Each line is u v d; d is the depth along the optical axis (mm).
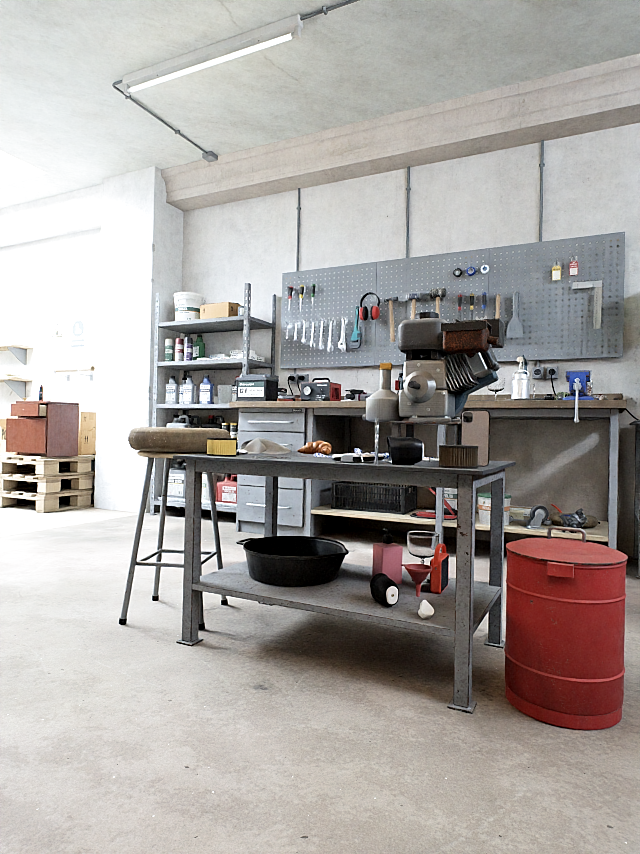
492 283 3771
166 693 1514
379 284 4131
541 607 1411
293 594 1764
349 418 4193
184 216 5021
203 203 4832
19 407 4677
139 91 3663
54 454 4698
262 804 1074
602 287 3476
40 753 1224
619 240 3439
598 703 1371
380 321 4122
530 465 3686
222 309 4421
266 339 4612
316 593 1780
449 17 2951
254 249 4682
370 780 1156
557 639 1387
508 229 3777
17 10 2970
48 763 1189
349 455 1653
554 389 3630
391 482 1560
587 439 3539
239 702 1473
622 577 1413
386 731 1347
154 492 4756
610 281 3457
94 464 5459
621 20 2944
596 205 3542
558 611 1387
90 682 1569
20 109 3903
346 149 4067
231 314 4422
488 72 3391
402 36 3100
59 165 4731
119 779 1140
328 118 3929
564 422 3600
